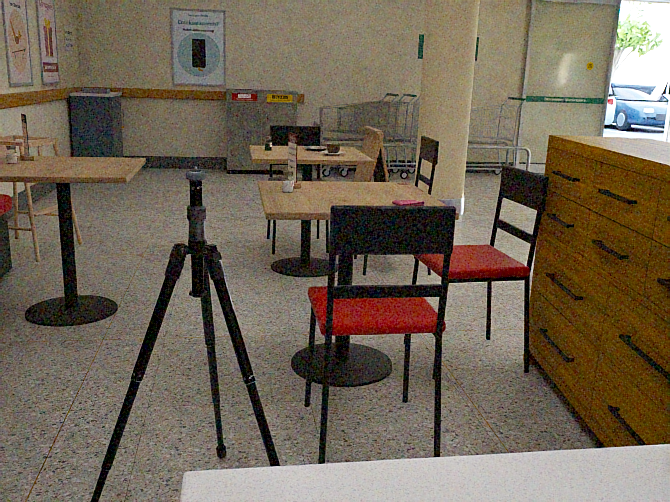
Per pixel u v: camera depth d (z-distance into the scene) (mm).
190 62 8151
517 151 9024
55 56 6843
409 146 8057
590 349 2295
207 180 7611
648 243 1922
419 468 485
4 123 5327
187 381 2676
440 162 5966
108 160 3443
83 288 3751
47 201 6109
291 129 4821
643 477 484
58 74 6954
